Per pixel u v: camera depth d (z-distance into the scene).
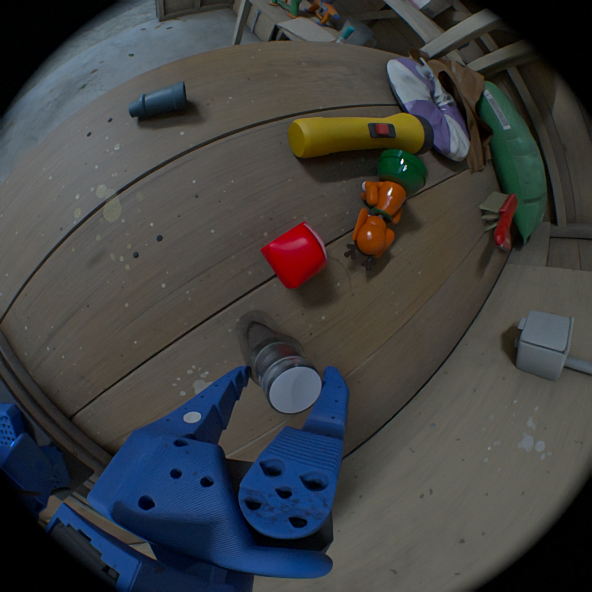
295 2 0.300
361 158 0.195
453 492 0.126
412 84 0.181
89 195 0.111
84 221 0.115
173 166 0.136
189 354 0.162
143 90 0.106
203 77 0.124
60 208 0.100
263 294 0.179
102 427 0.132
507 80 0.210
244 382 0.109
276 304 0.184
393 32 0.357
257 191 0.165
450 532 0.086
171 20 0.471
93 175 0.109
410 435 0.228
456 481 0.135
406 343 0.252
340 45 0.162
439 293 0.267
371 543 0.118
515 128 0.210
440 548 0.076
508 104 0.192
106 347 0.134
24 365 0.091
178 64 0.110
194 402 0.077
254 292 0.177
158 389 0.154
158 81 0.109
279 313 0.186
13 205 0.069
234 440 0.186
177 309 0.155
